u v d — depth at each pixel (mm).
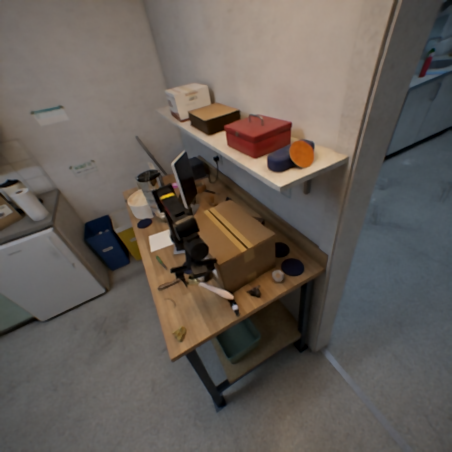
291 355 1558
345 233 879
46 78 1755
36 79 1738
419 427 1250
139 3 1773
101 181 2268
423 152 3223
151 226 1470
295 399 1386
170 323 928
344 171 715
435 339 1520
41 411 1591
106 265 2515
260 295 955
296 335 1439
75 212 2314
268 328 1499
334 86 651
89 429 1463
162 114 1563
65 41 1706
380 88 569
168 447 1331
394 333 1572
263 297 946
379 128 645
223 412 1396
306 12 648
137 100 2056
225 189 1673
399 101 623
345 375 1435
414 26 520
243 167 771
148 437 1378
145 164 2368
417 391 1348
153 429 1399
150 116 2164
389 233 2228
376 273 1924
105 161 2192
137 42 1869
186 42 1382
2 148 1843
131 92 2009
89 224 2394
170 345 861
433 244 2060
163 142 2335
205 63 1270
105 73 1876
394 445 1214
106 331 1932
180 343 860
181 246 1213
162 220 1502
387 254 2049
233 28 945
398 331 1578
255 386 1462
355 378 1420
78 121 1953
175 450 1317
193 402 1457
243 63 971
